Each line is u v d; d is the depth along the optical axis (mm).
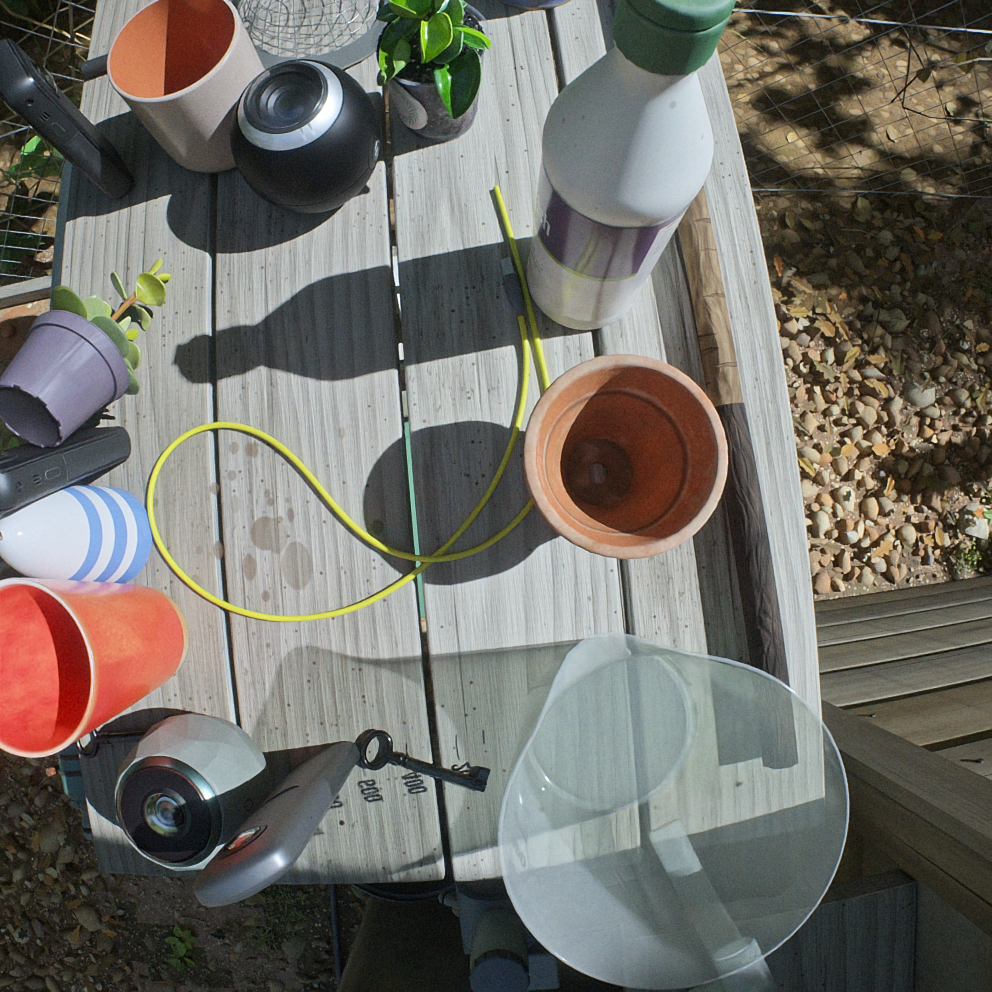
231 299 346
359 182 318
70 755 373
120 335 277
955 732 393
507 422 340
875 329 1159
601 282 276
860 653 669
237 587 333
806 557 334
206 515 336
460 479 338
